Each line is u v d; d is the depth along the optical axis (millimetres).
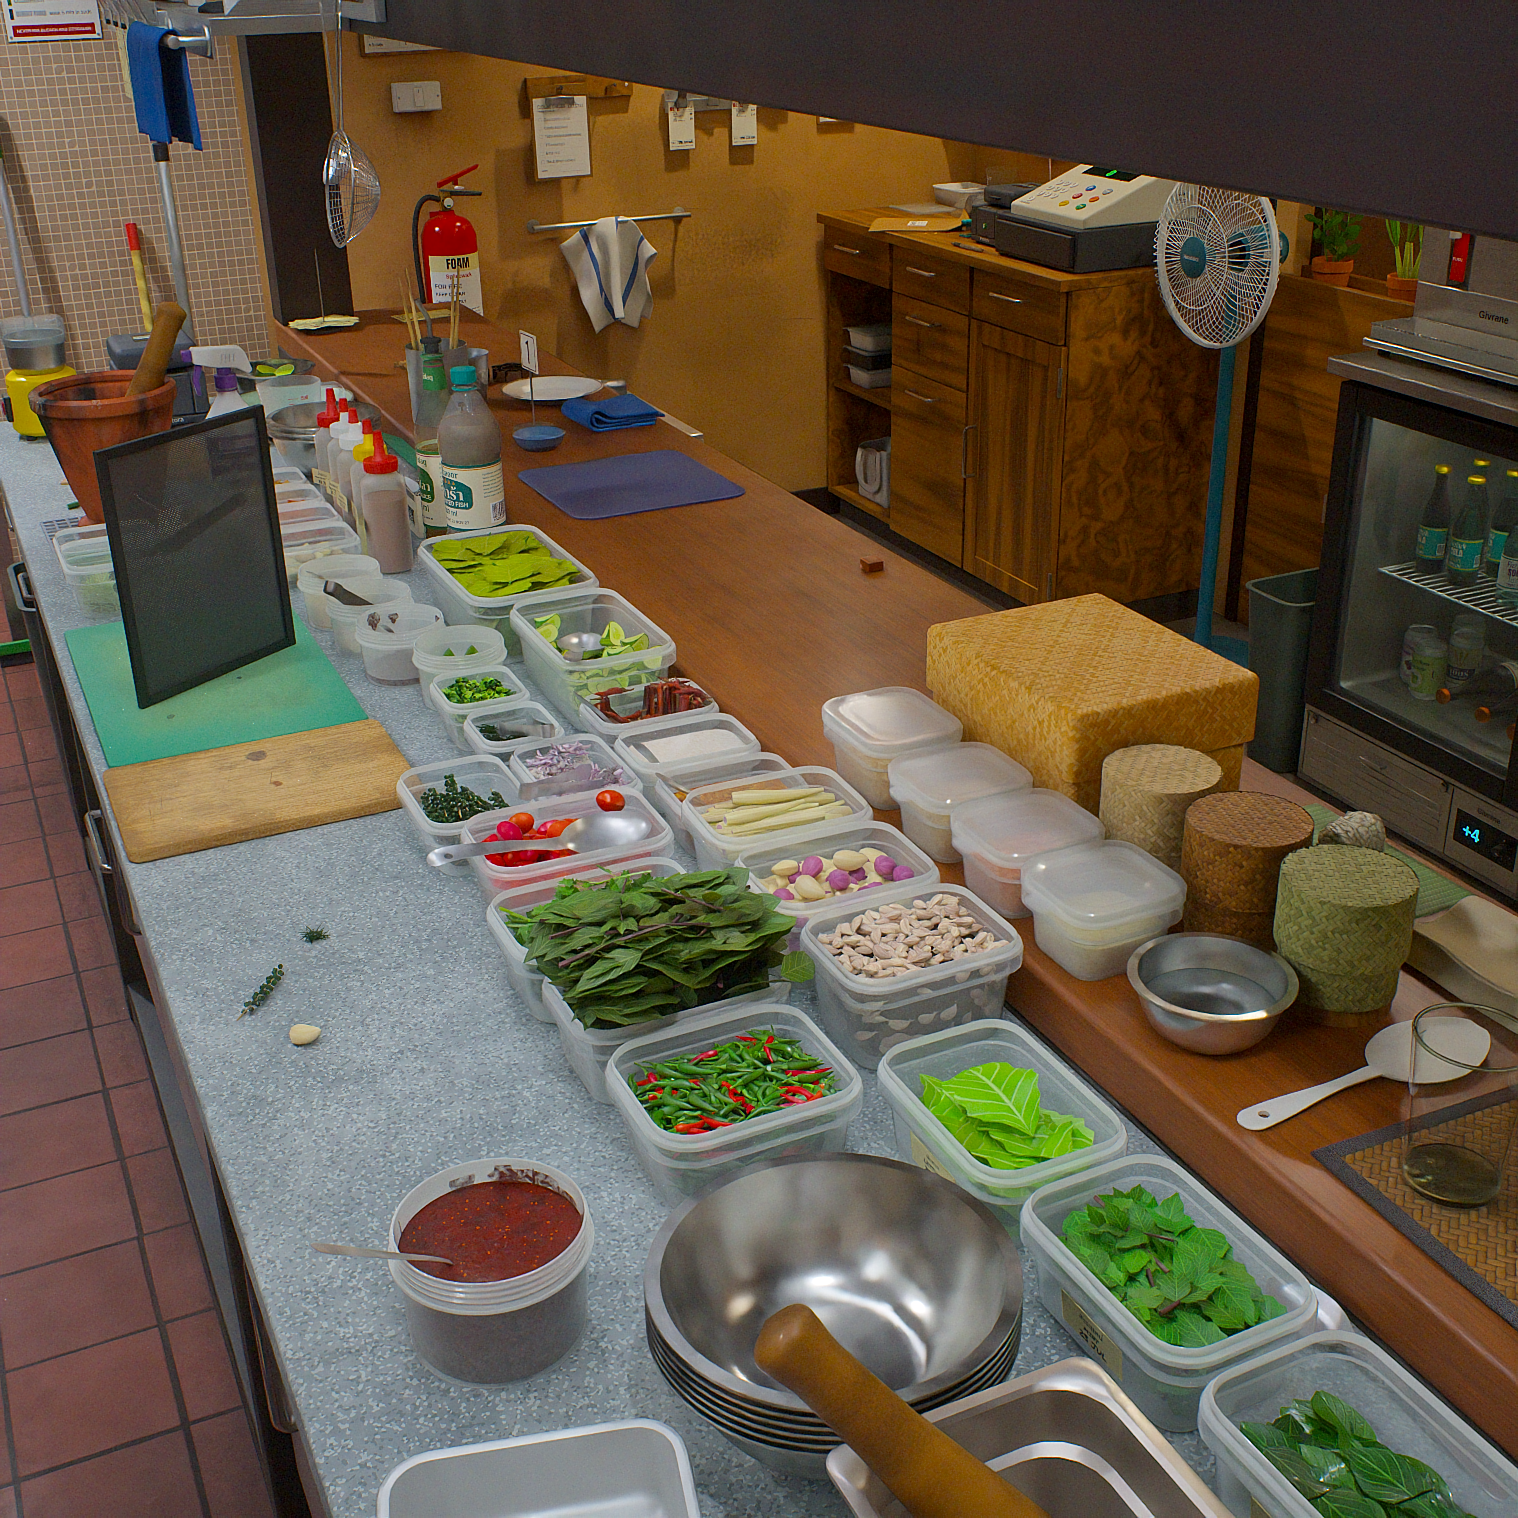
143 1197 2671
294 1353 1117
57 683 3430
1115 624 1696
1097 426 4402
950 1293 1078
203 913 1619
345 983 1507
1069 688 1559
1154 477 4536
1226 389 4144
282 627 2168
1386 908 1274
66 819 3811
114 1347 2389
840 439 5536
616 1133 1314
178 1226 2610
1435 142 755
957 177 5414
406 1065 1397
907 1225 1108
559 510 2520
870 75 1166
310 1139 1314
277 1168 1284
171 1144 2693
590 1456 981
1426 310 3450
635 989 1283
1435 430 3257
